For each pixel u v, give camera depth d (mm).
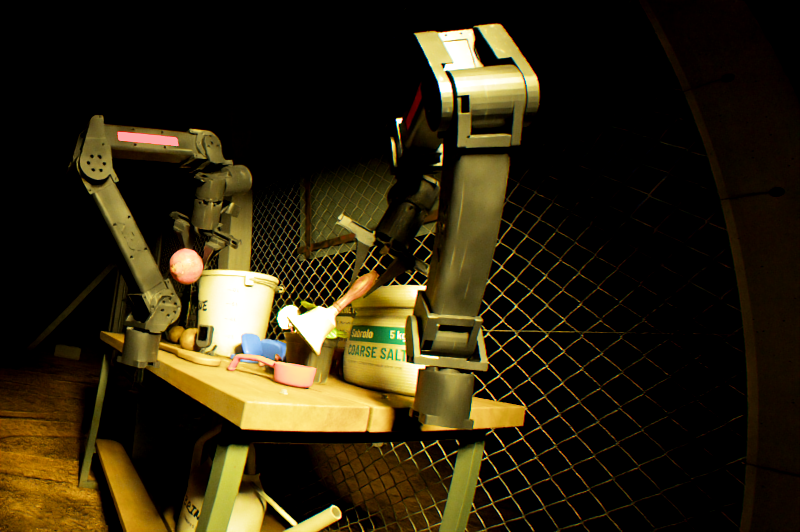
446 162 225
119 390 3441
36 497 1219
